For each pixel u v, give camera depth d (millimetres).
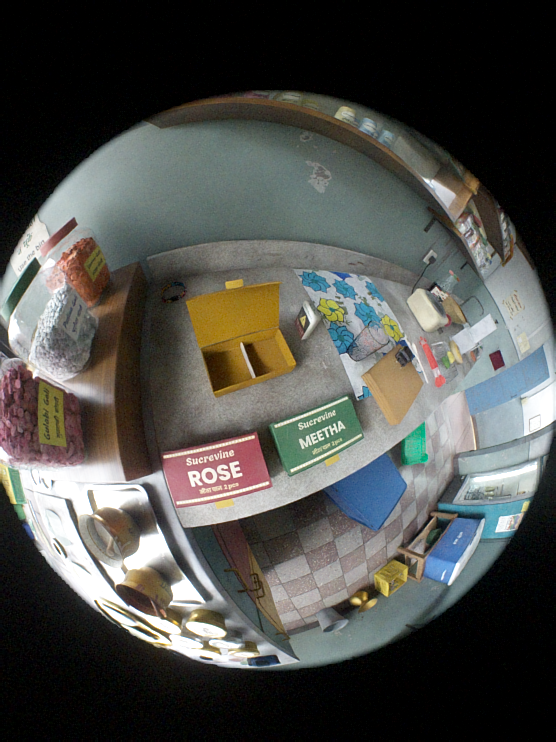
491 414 1263
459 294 850
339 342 397
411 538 931
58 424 95
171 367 306
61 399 111
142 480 225
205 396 301
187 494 208
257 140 106
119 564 84
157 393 284
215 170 164
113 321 220
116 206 131
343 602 607
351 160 148
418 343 488
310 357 368
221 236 340
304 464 255
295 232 380
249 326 308
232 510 242
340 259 467
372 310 475
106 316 220
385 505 765
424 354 477
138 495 211
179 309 352
